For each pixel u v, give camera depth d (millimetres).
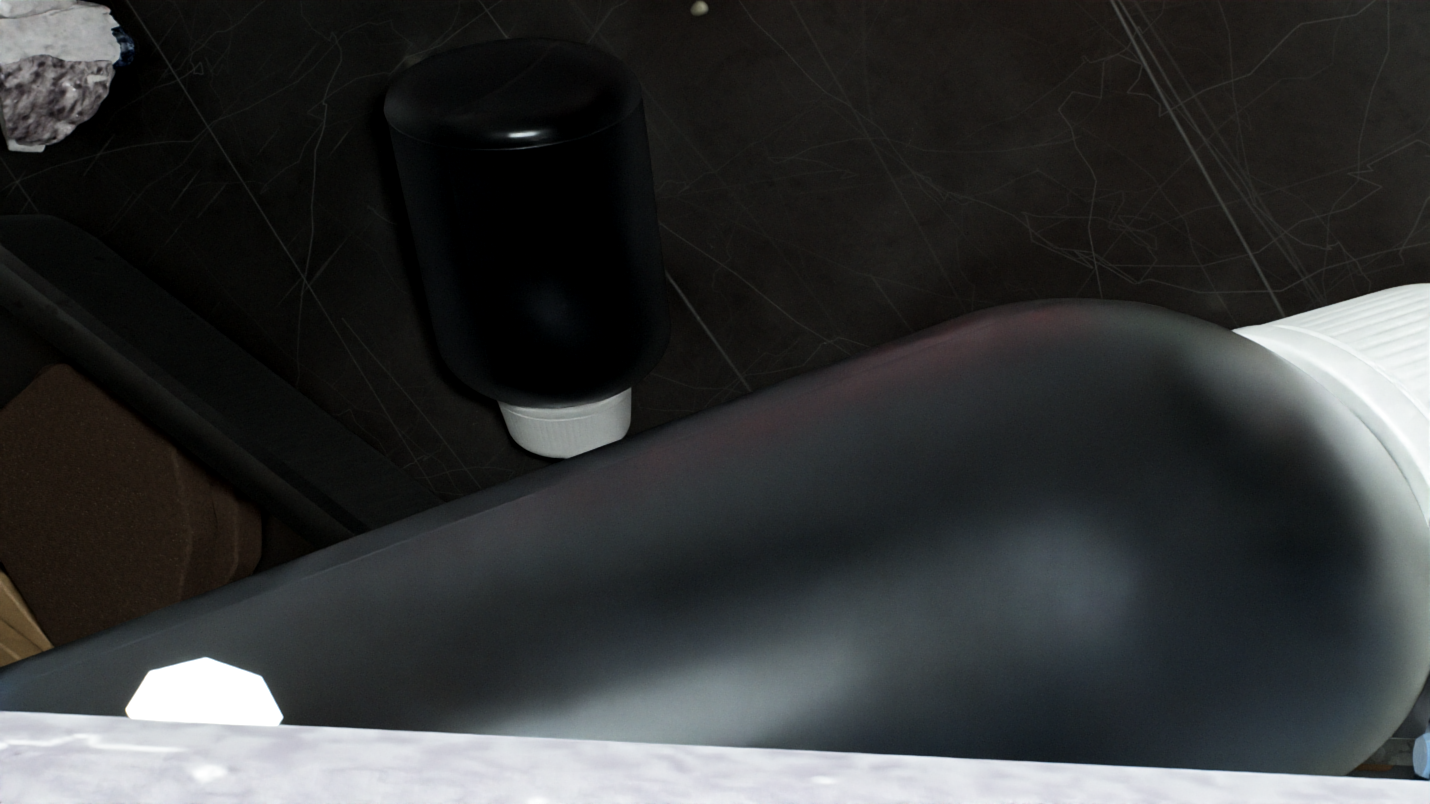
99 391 450
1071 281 374
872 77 378
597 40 399
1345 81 344
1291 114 350
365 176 430
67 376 452
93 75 439
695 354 410
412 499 435
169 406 415
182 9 436
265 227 444
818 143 386
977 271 381
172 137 447
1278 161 353
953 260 382
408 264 432
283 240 443
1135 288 370
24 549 473
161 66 443
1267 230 357
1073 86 363
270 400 439
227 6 432
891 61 376
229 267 451
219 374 438
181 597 458
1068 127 366
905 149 380
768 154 391
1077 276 373
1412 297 136
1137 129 361
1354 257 352
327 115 429
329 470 429
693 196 400
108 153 456
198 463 452
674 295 408
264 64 432
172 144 448
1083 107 364
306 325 447
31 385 457
